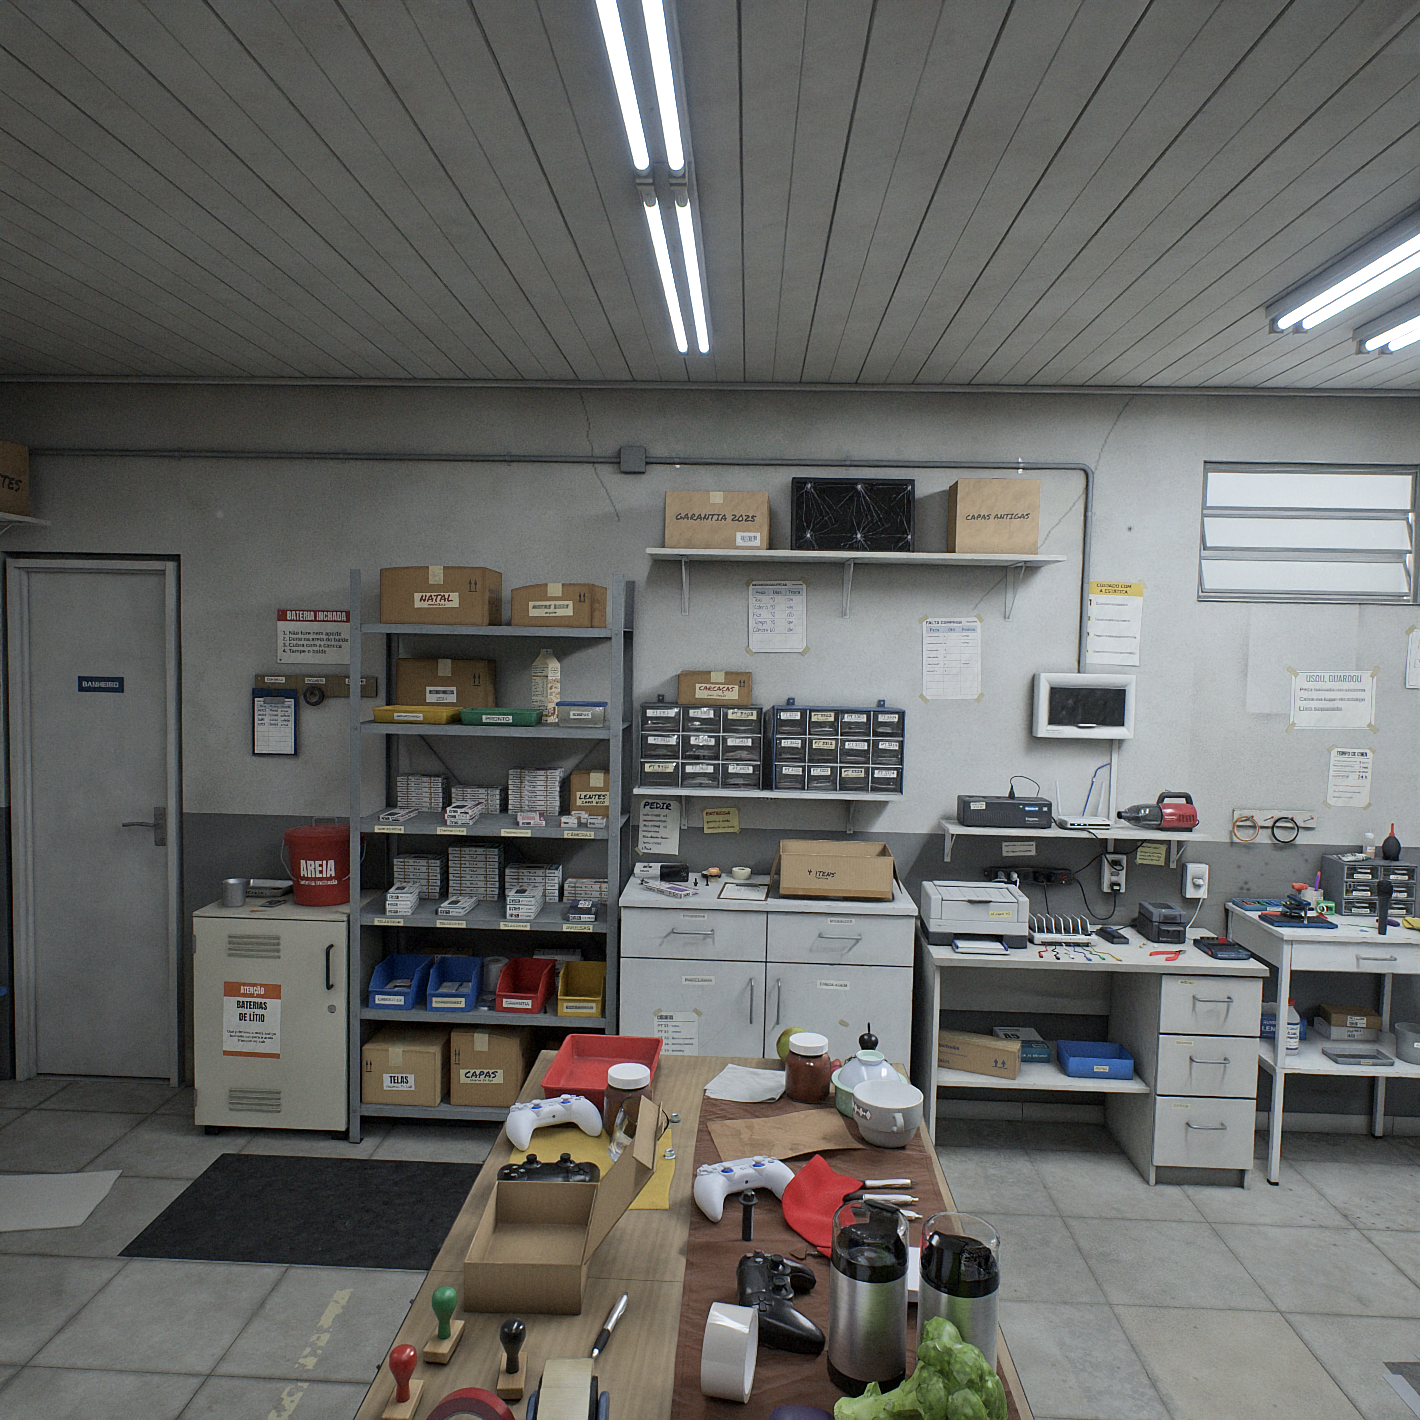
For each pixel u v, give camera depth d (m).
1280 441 3.863
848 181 2.202
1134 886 3.983
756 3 1.598
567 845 4.066
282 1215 3.271
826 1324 1.366
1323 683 3.907
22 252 2.719
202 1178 3.483
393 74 1.821
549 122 1.979
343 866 3.840
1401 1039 3.643
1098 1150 3.817
